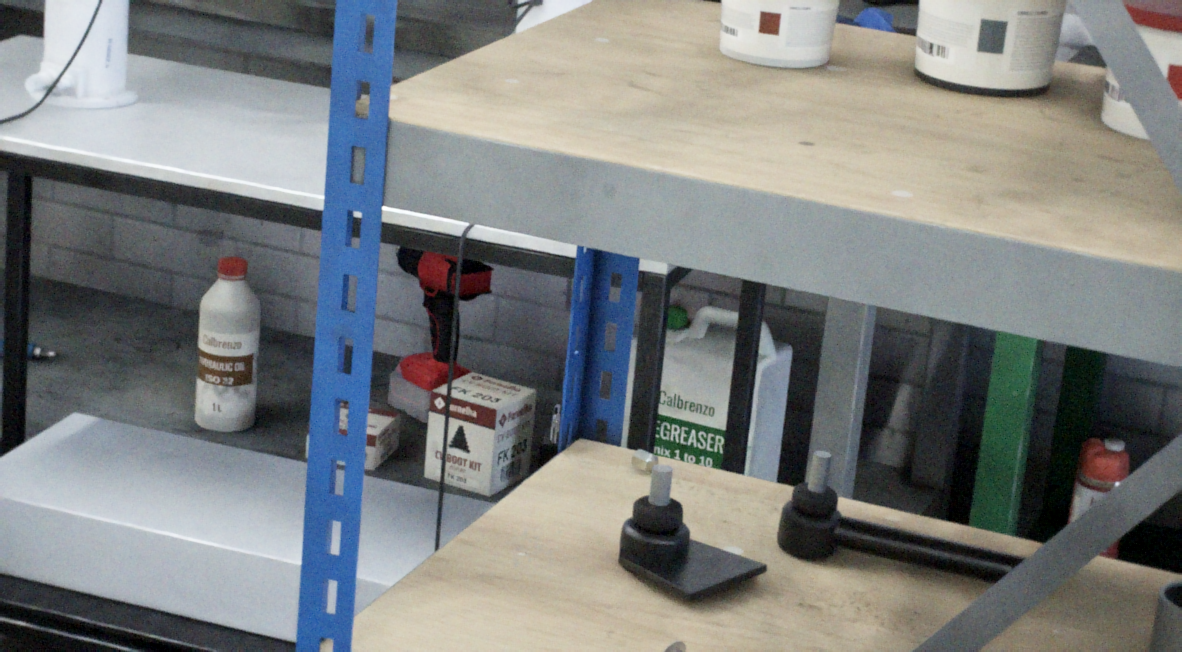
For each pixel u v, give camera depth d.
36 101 3.247
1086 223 1.487
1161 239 1.470
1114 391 3.941
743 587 1.843
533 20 3.033
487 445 3.748
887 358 4.057
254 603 3.236
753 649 1.753
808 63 1.778
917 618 1.821
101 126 3.169
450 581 1.810
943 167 1.572
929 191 1.521
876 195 1.503
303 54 3.512
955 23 1.741
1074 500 3.502
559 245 2.904
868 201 1.490
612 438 2.074
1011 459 3.379
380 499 3.405
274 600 3.226
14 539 3.322
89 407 3.951
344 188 1.589
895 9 3.697
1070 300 1.447
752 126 1.623
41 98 3.184
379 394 4.106
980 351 4.000
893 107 1.699
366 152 1.577
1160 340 1.435
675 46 1.806
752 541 1.919
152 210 4.463
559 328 4.245
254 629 3.246
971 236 1.458
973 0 1.730
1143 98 1.399
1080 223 1.486
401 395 4.040
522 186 1.549
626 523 1.852
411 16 3.396
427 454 3.802
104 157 3.054
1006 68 1.742
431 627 1.741
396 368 4.060
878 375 4.069
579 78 1.698
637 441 2.936
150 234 4.476
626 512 1.949
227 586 3.242
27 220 3.609
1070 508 3.502
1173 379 3.904
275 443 3.883
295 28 3.450
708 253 1.517
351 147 1.580
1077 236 1.461
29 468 3.399
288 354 4.236
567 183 1.538
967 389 4.023
